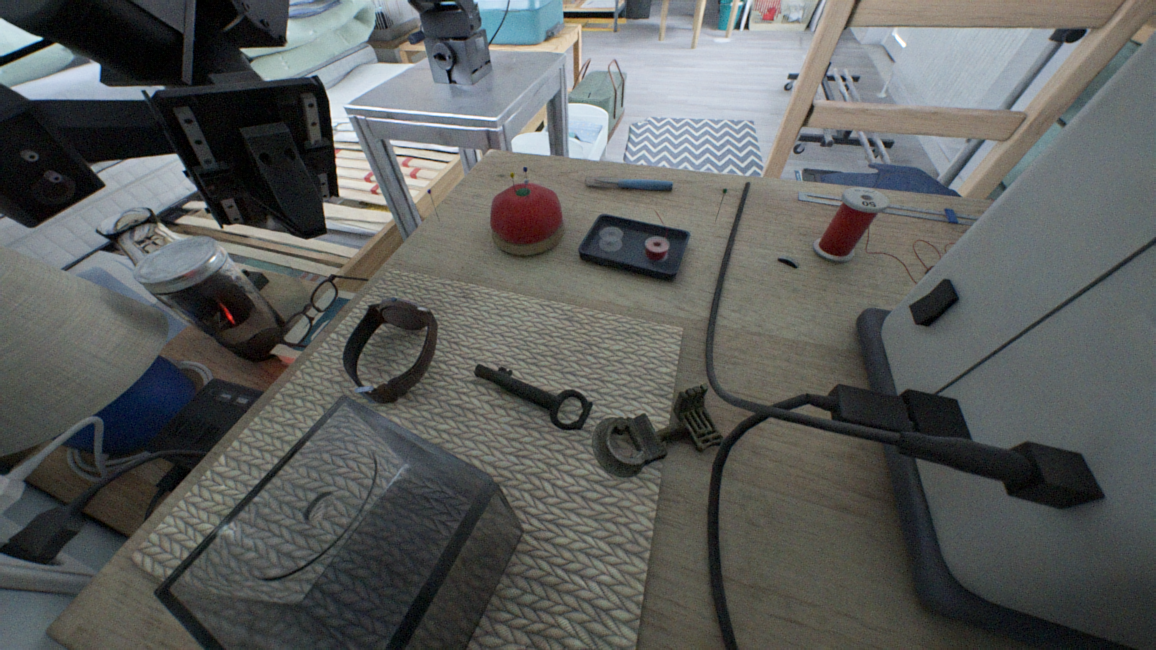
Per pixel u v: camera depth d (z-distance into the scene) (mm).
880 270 294
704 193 379
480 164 448
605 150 1975
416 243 353
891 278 288
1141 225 109
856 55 2787
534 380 244
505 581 174
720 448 186
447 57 644
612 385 238
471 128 602
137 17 206
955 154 1644
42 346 362
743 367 244
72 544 333
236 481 213
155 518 205
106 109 223
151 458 291
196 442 425
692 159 1918
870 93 2326
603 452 207
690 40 3292
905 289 279
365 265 997
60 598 229
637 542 181
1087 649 136
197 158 232
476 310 288
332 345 274
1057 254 131
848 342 252
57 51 1104
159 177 1272
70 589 238
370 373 256
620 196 385
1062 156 137
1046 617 132
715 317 266
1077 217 127
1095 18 531
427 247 348
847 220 280
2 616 186
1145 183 110
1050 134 781
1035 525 120
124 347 415
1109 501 103
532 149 1528
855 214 274
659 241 311
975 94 1456
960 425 152
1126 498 100
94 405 393
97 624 175
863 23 608
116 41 205
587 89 2007
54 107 211
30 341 356
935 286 186
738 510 190
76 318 386
